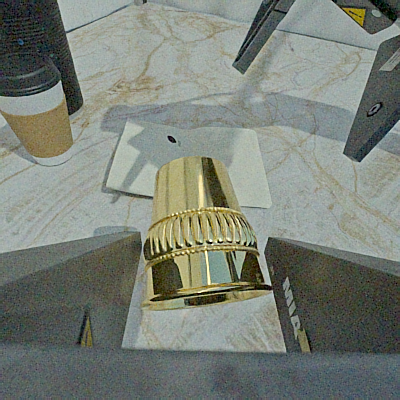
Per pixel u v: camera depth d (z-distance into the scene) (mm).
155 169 293
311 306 74
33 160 321
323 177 339
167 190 119
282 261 98
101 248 63
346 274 58
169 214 111
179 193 115
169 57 539
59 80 261
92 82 452
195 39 612
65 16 576
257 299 231
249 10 705
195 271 96
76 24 604
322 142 387
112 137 360
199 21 696
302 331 78
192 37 619
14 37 285
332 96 481
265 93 470
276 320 220
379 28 159
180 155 335
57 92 264
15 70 244
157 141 331
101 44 556
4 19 272
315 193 319
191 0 730
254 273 102
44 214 272
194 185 115
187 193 114
